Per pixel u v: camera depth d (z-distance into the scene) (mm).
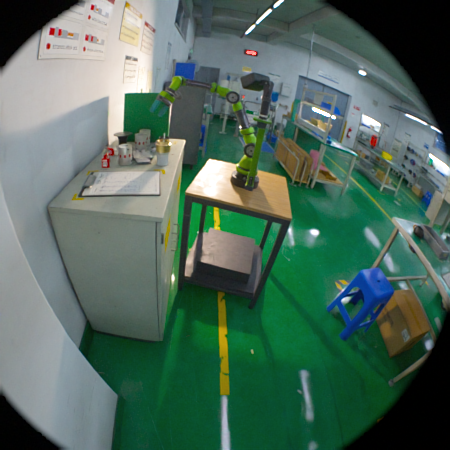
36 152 601
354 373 1138
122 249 825
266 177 1507
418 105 4106
